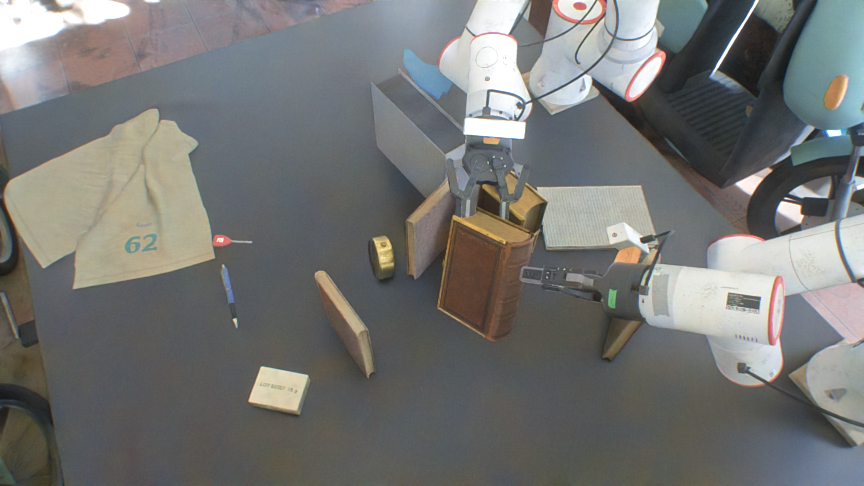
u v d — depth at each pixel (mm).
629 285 697
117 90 1347
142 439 911
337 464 896
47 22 2662
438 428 930
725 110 2033
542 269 774
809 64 1481
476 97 891
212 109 1319
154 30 2645
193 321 1025
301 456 902
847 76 1434
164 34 2630
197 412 936
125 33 2629
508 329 869
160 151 1225
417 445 914
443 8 1547
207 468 889
